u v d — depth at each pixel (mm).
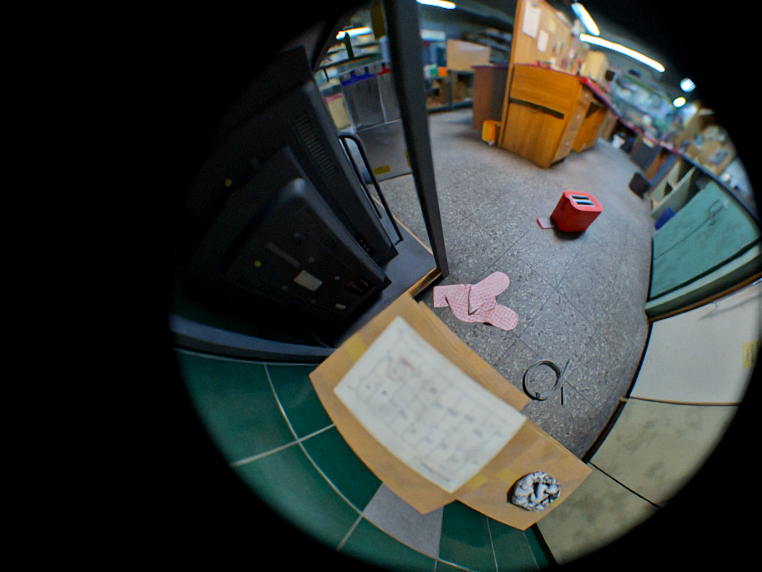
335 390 210
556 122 787
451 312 649
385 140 763
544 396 496
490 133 1296
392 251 629
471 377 244
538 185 1038
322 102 125
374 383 227
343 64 1038
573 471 213
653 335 528
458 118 1860
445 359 255
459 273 720
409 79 108
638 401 355
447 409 217
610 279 733
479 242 791
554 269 743
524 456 254
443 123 1707
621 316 644
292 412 167
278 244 180
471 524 149
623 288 713
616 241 861
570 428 442
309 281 285
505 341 606
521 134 1066
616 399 471
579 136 1334
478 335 614
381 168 942
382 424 197
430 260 663
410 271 640
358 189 331
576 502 173
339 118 1933
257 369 151
